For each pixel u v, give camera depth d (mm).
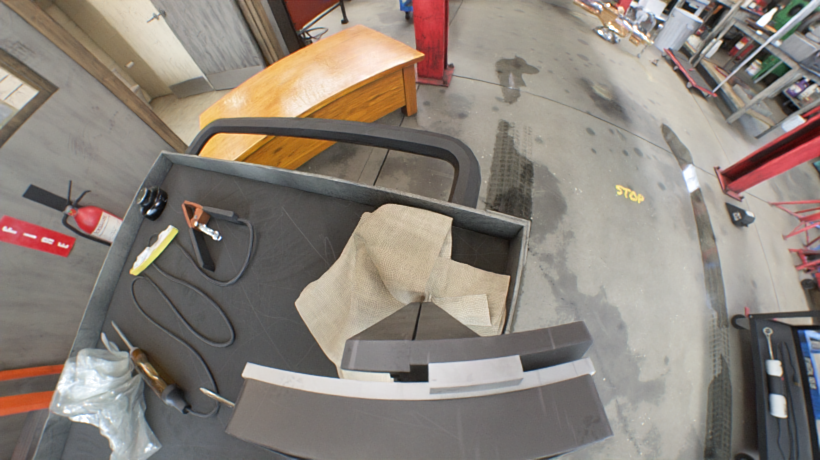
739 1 955
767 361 489
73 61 381
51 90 361
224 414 152
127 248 228
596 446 658
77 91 428
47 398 327
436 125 1376
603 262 995
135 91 1820
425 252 168
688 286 857
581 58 1696
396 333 75
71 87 405
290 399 50
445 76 1544
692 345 732
